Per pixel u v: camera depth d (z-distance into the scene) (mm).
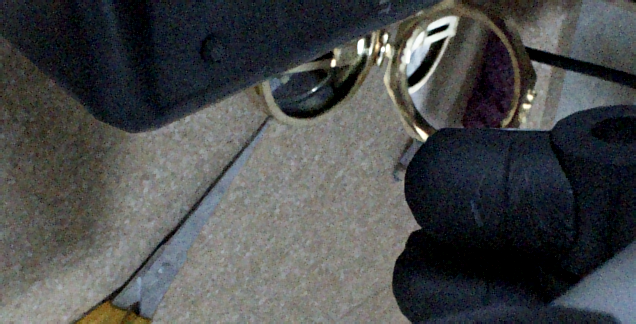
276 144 383
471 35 343
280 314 464
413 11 201
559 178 106
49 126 287
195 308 403
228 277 410
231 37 160
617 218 99
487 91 345
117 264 347
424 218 116
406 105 373
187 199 358
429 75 362
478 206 110
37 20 159
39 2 153
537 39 418
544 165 107
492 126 347
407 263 134
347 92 367
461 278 128
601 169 100
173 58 152
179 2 146
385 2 189
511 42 325
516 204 108
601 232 105
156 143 328
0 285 307
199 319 410
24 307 322
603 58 417
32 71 271
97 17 141
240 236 399
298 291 465
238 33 161
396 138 457
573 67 346
